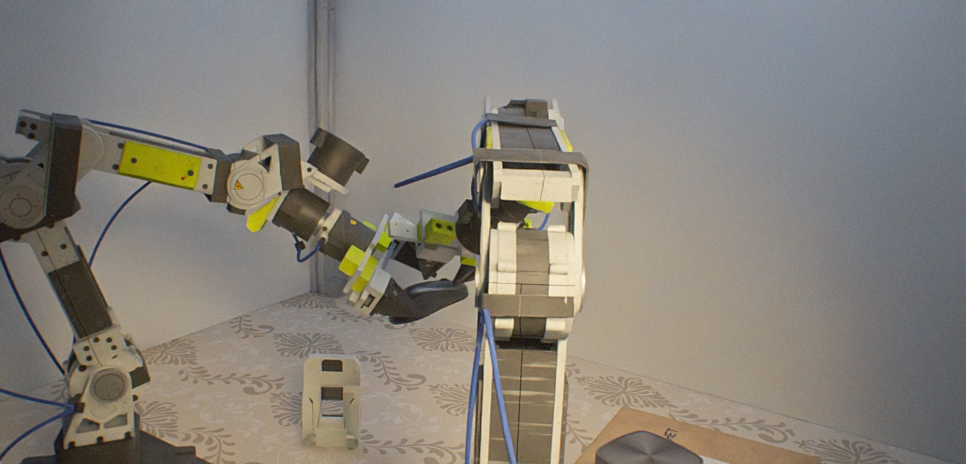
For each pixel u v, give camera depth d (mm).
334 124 1736
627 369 1467
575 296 623
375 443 1191
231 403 1293
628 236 1418
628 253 1424
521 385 654
